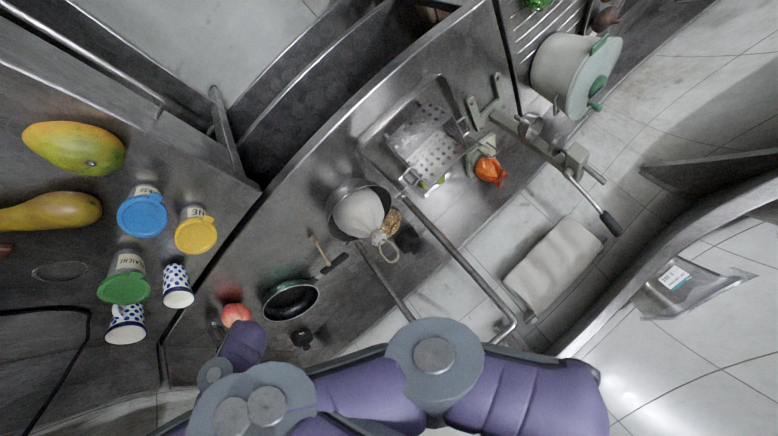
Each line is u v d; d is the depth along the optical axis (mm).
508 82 790
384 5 747
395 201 907
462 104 760
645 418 632
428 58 591
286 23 1020
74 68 368
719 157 617
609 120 918
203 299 716
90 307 509
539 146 722
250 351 112
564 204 939
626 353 690
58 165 301
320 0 1014
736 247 657
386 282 844
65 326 510
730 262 652
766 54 777
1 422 471
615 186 852
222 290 740
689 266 544
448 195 1060
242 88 1130
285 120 877
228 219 602
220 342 753
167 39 818
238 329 117
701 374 616
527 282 856
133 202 377
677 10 899
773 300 614
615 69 930
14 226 330
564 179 962
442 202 1070
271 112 829
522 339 871
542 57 725
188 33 839
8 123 300
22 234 373
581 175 644
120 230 444
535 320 868
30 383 505
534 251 874
